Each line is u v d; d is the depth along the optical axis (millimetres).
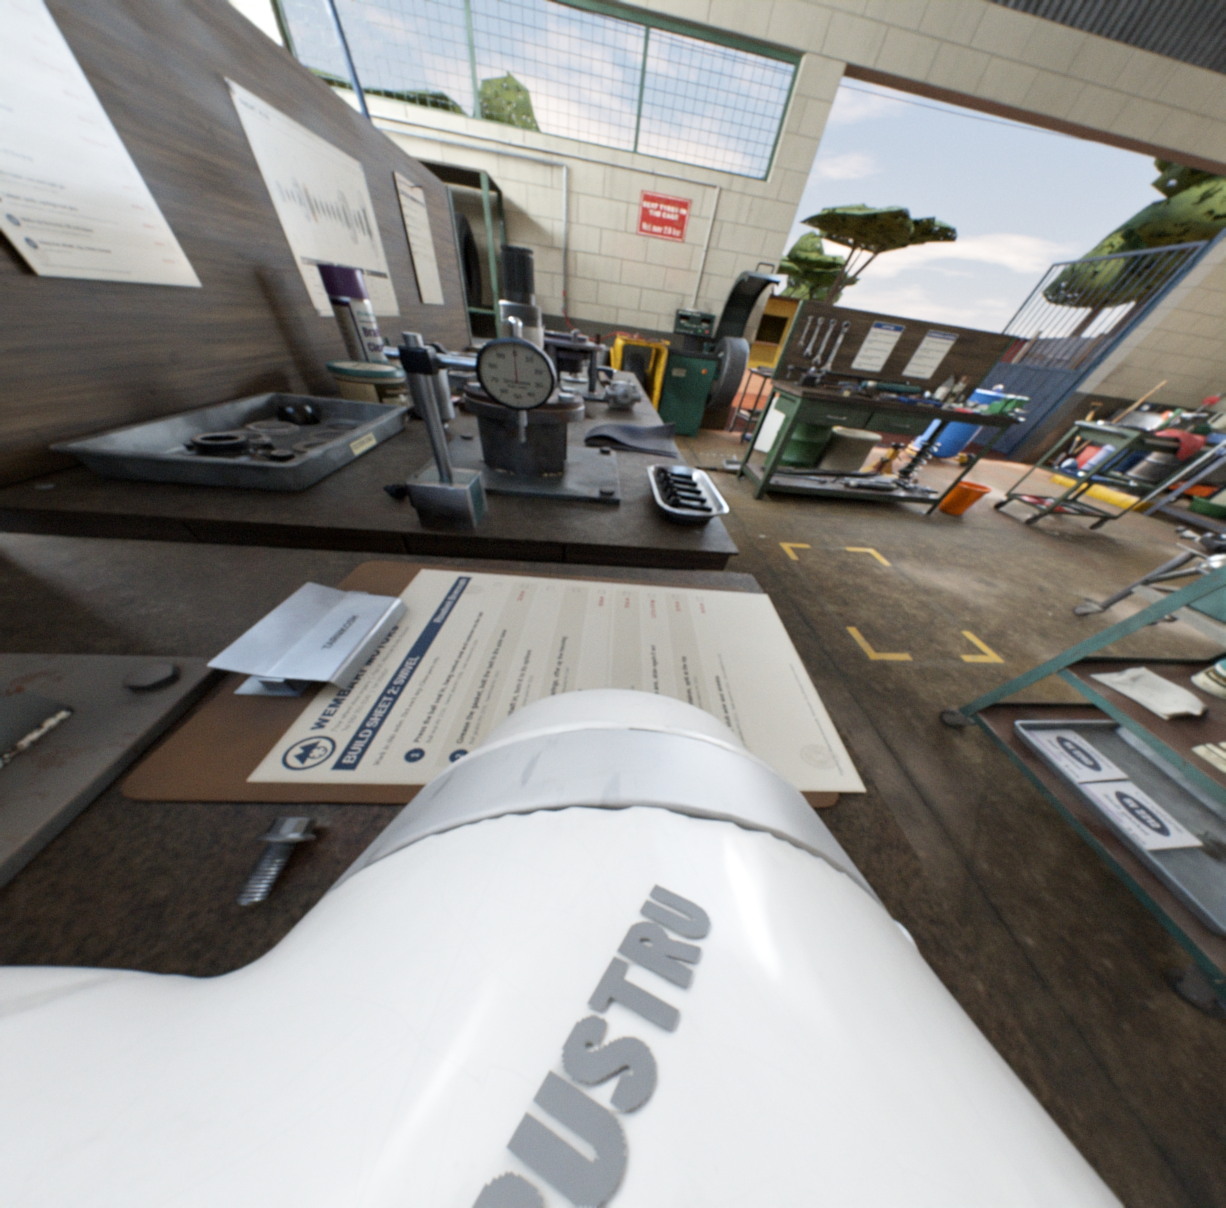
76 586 268
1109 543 3059
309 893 150
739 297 3646
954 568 2324
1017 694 1467
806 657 1494
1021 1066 136
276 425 572
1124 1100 657
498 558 457
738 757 62
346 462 498
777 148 3091
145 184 451
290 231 661
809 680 276
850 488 2935
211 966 132
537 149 2982
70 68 378
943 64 2790
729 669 275
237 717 202
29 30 350
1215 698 944
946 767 1161
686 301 3776
